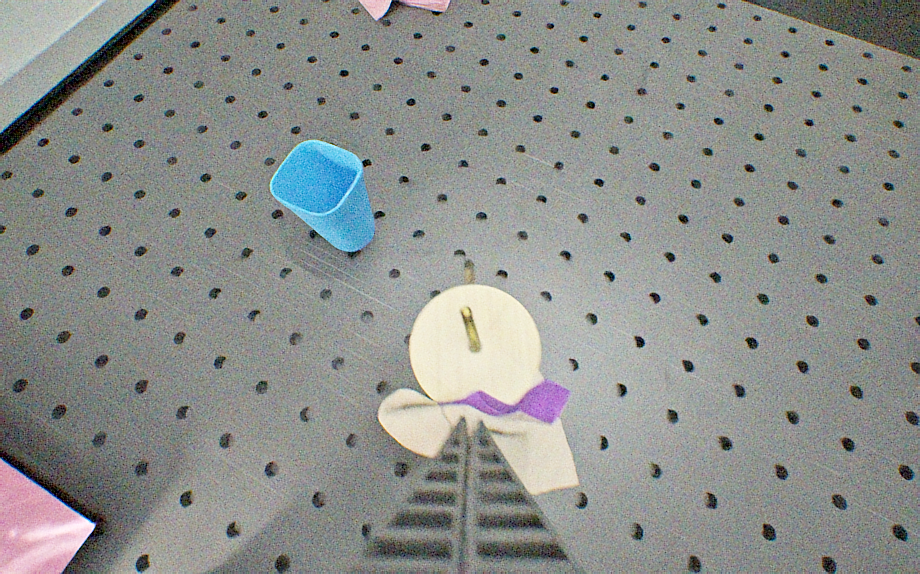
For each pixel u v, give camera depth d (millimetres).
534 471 295
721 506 300
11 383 324
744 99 442
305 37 467
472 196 393
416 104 433
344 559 285
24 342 336
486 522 117
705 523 296
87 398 321
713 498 306
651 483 305
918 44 1133
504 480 135
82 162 401
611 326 348
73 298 350
